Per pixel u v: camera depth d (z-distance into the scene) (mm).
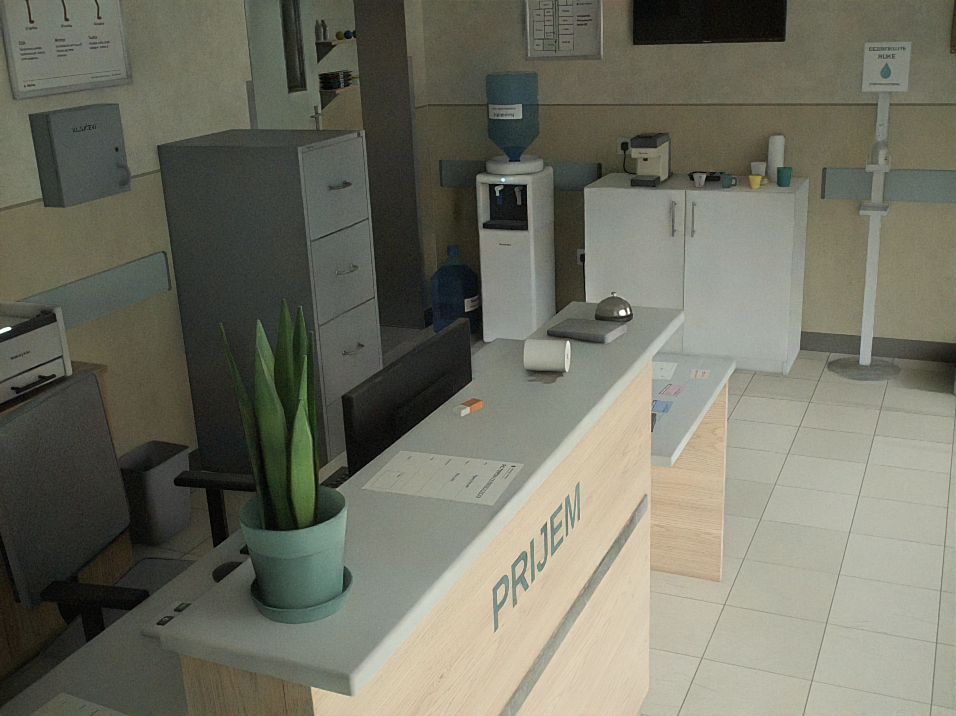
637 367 2131
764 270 5046
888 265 5233
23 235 3491
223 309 4134
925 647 3046
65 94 3597
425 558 1422
